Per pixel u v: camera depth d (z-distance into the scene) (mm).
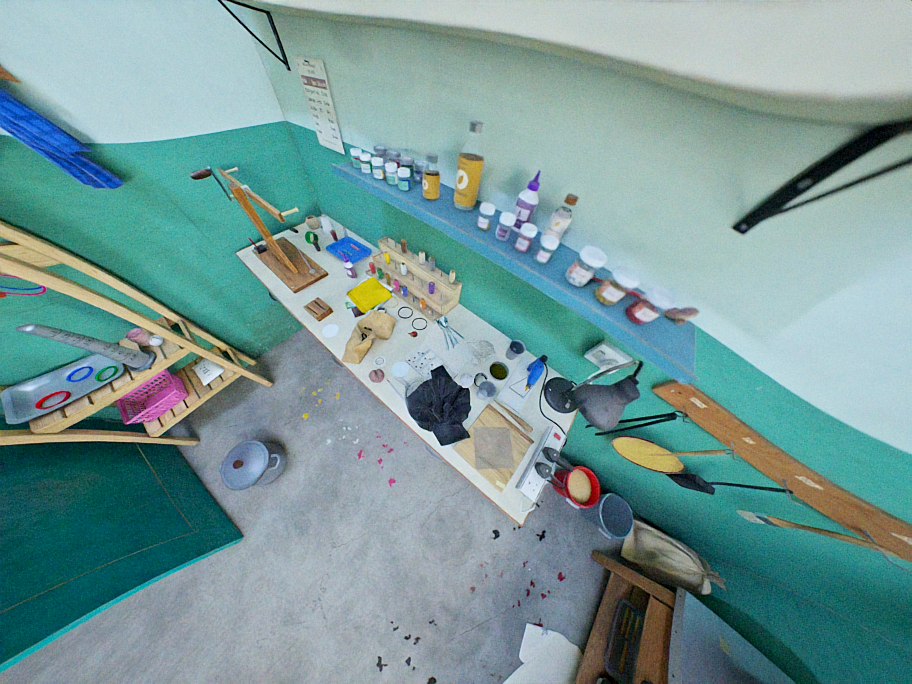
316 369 1442
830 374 298
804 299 269
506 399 715
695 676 529
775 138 208
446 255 765
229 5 527
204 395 986
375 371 675
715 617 602
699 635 575
